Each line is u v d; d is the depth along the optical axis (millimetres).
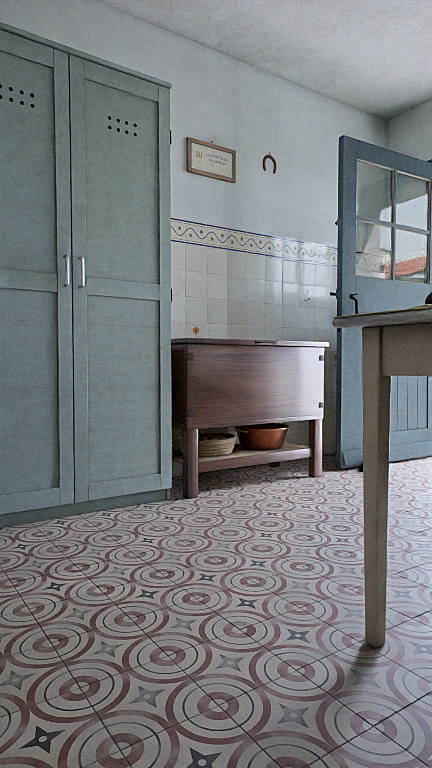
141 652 1161
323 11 2742
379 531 1166
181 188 2964
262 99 3276
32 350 2075
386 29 2890
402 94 3573
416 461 3452
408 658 1140
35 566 1656
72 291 2157
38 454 2099
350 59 3165
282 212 3395
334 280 3680
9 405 2032
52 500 2128
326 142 3602
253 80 3232
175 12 2745
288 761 846
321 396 2954
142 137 2321
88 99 2178
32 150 2056
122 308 2287
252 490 2650
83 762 845
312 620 1304
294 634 1237
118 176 2261
